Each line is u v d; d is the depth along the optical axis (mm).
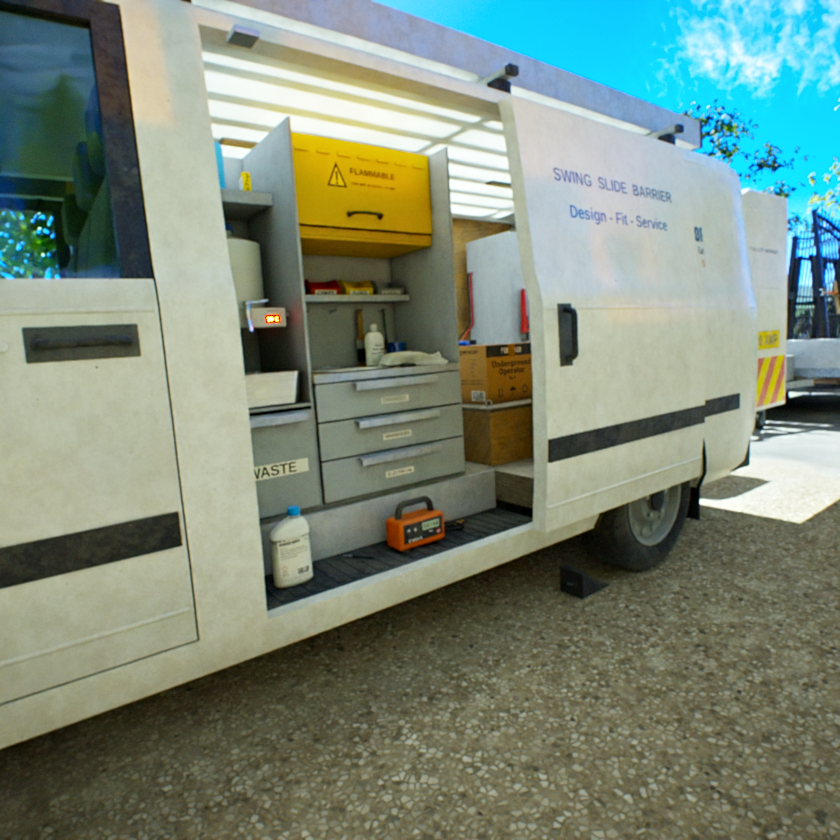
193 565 1274
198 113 1264
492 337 3795
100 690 1194
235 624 1360
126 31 1182
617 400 2050
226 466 1298
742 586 2275
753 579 2331
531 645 1951
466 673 1810
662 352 2202
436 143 2419
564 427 1886
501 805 1271
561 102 2367
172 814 1294
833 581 2251
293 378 1756
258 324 1756
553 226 1846
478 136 2352
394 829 1223
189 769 1442
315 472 1804
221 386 1276
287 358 1897
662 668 1758
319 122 2114
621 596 2271
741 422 2847
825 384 7201
